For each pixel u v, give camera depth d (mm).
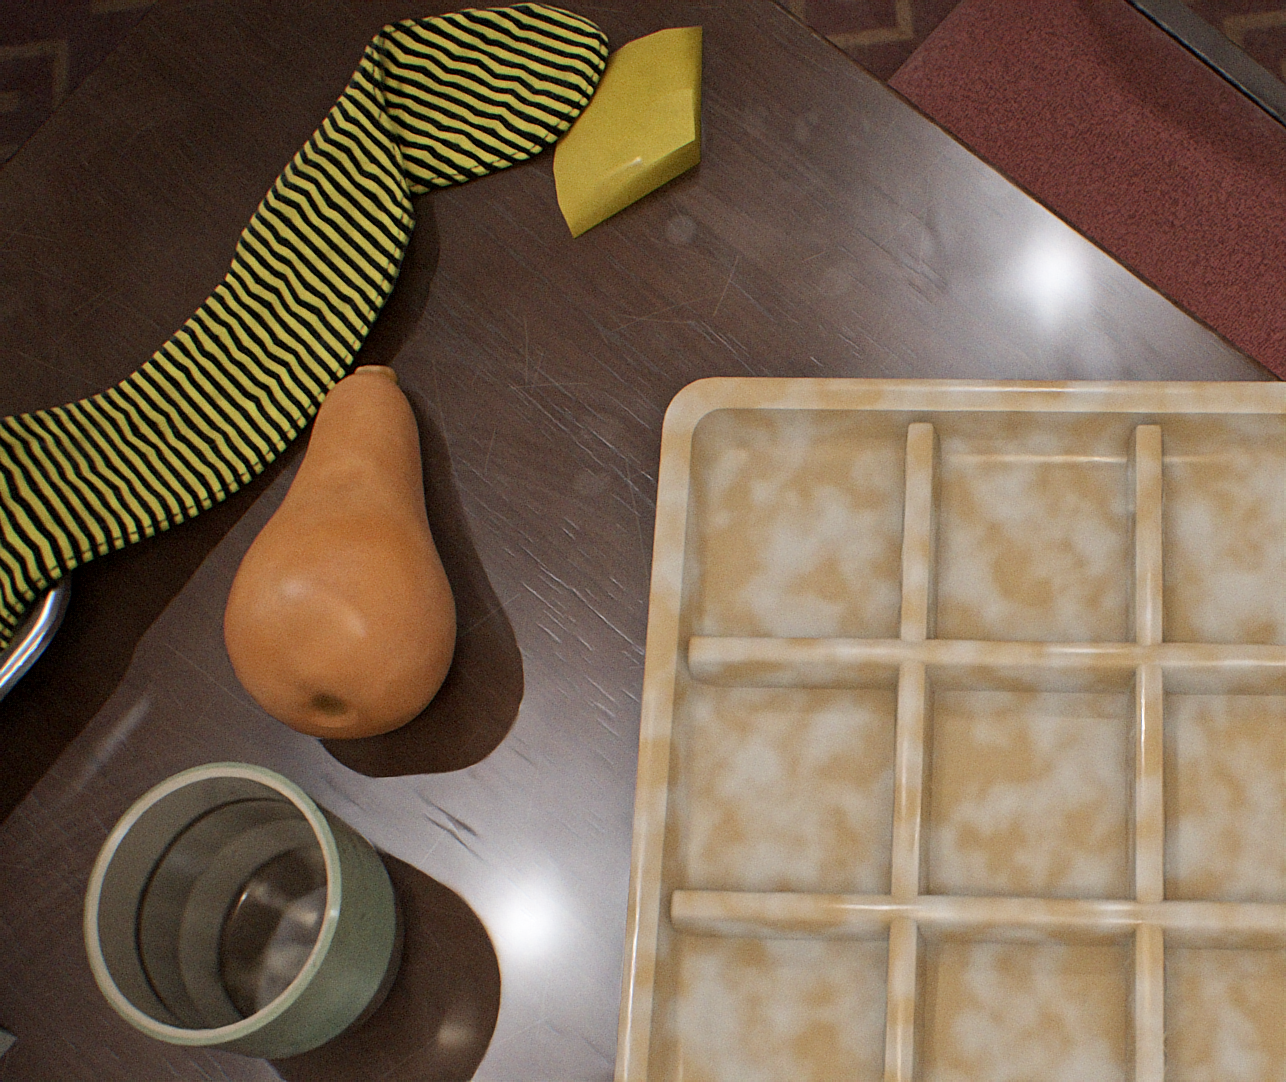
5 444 518
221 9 595
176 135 583
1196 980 497
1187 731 515
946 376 551
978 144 882
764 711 522
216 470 541
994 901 487
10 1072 506
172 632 539
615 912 511
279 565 470
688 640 518
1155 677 502
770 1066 495
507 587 538
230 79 588
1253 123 886
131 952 456
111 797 526
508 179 574
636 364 556
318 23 592
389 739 527
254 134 582
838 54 582
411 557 486
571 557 540
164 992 463
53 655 538
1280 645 504
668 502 519
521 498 545
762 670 513
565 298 563
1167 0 950
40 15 1460
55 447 526
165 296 568
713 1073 495
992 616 527
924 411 527
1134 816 496
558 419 552
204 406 550
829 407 527
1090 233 865
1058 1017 496
